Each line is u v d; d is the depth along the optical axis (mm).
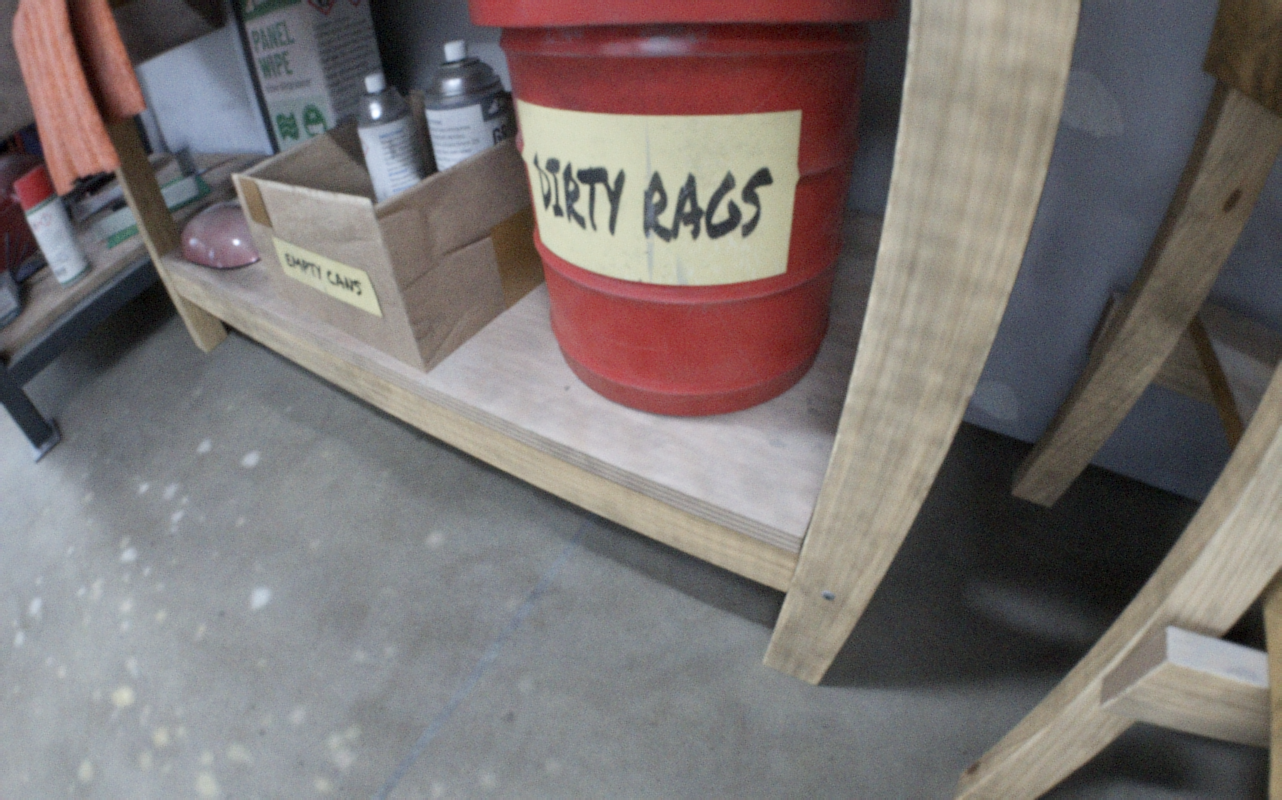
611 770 330
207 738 329
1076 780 262
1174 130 266
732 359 306
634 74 210
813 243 277
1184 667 135
